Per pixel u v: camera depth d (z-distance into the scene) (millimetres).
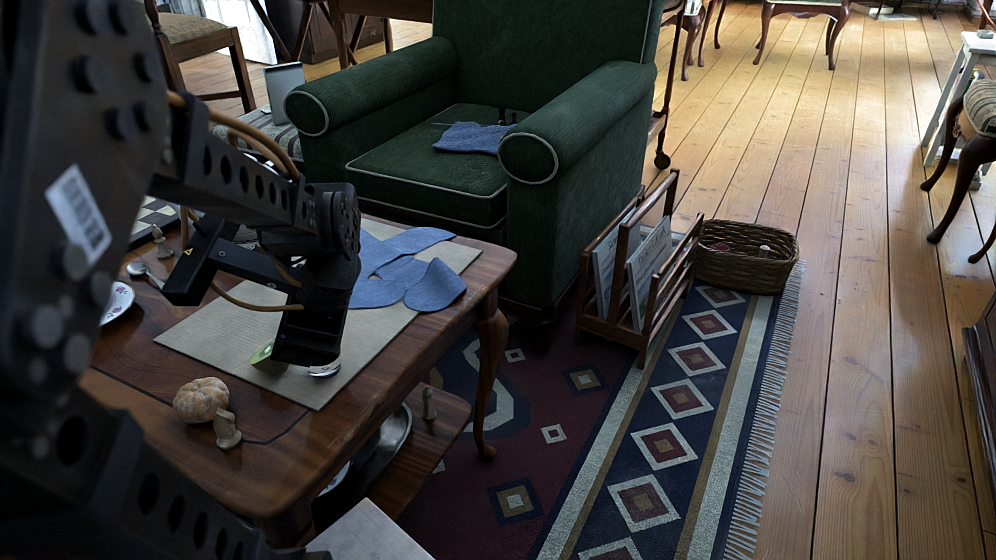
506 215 1504
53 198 151
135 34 195
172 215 1122
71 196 158
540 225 1381
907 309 1791
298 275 666
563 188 1364
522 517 1201
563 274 1536
